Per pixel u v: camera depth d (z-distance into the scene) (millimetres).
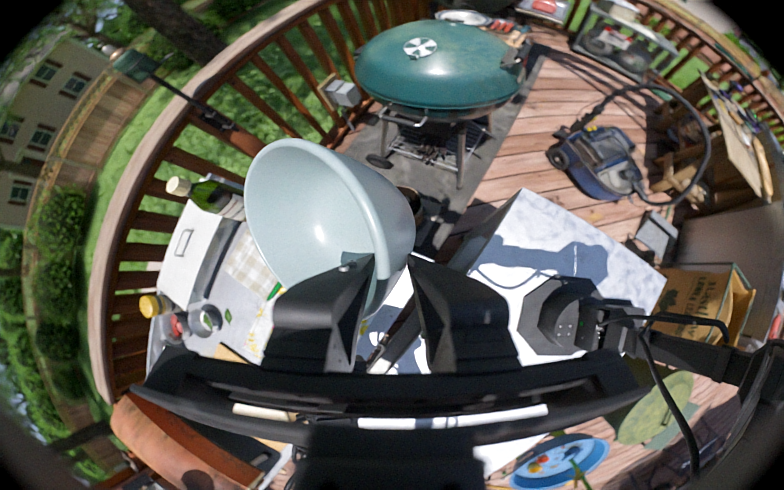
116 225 508
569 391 63
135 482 571
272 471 567
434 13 728
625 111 1104
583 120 904
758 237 349
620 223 1171
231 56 454
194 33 1273
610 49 861
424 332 108
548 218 446
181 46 1396
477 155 1313
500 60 453
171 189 278
